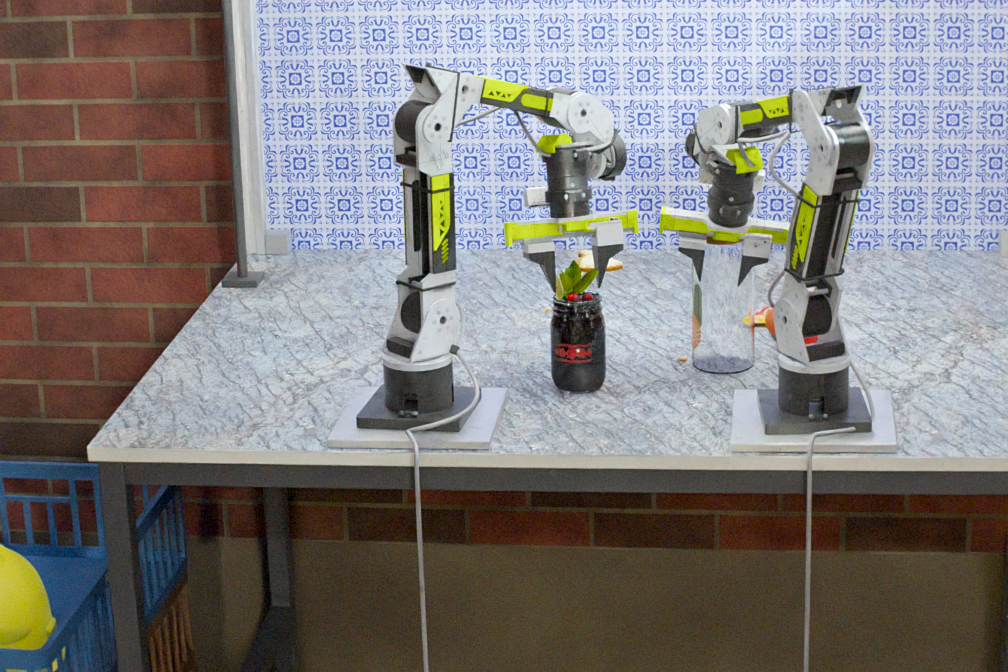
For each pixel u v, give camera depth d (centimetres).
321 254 402.8
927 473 301.8
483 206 400.7
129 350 423.6
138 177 413.6
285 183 403.5
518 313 366.1
